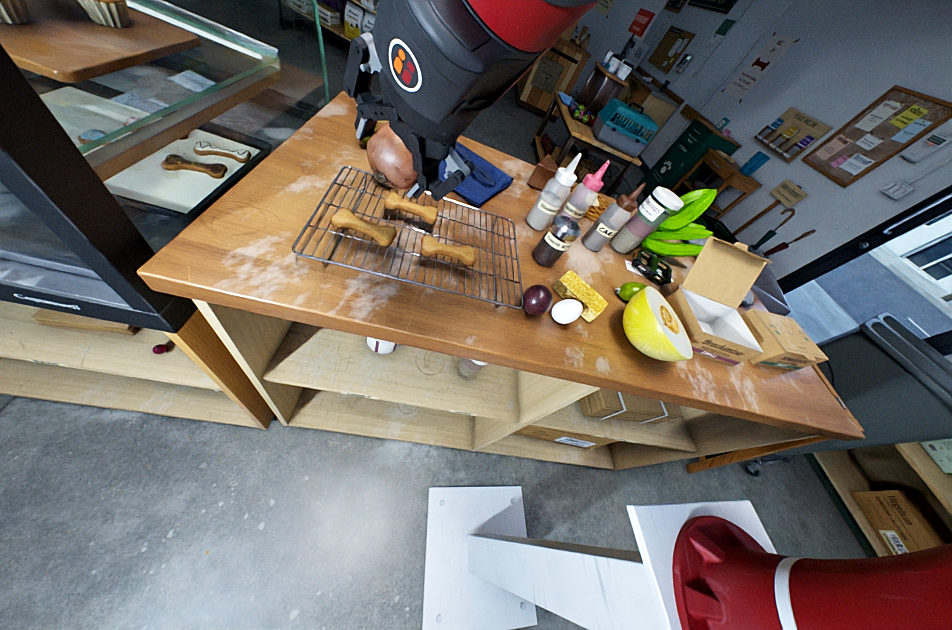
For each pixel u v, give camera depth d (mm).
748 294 837
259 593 784
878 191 2190
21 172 232
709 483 1518
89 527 751
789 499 1646
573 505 1210
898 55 2271
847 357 1281
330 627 792
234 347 508
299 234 435
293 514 899
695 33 4425
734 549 345
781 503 1608
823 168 2529
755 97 3280
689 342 538
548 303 472
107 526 762
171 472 861
